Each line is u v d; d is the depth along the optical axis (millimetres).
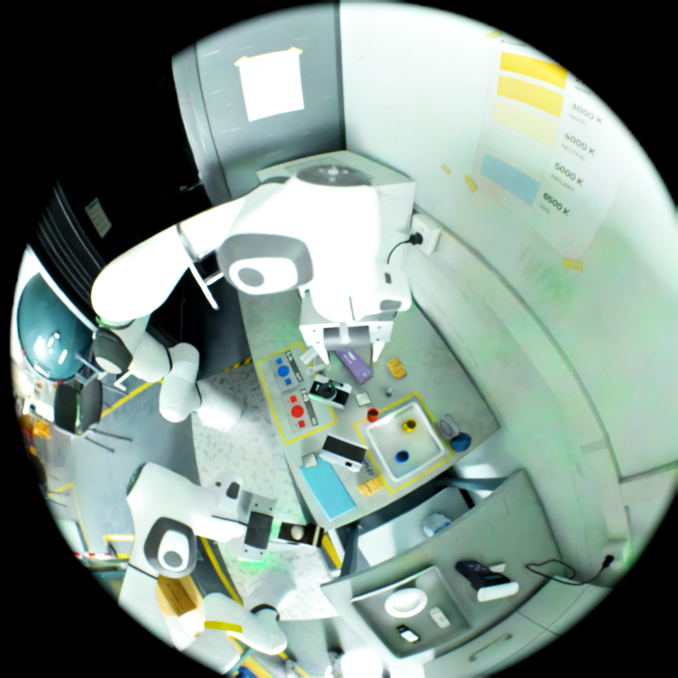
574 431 340
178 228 227
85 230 486
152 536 139
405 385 714
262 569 553
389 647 255
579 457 345
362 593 396
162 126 900
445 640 244
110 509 866
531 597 283
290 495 719
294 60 295
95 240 612
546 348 381
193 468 1246
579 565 253
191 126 392
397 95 355
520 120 179
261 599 355
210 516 231
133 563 113
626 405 209
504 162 279
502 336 533
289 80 375
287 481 745
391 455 610
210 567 871
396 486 570
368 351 773
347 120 611
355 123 588
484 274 477
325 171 164
